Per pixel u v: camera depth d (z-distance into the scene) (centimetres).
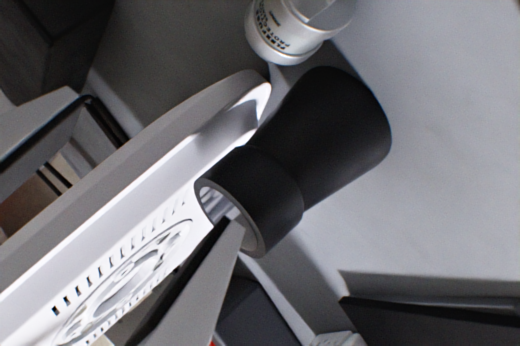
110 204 21.8
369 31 19.4
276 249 38.6
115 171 21.7
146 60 34.8
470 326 24.0
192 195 26.0
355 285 33.0
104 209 21.7
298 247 35.7
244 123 24.7
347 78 21.6
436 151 20.7
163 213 24.5
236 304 44.6
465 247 22.9
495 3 14.7
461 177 20.5
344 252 31.5
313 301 39.5
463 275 24.2
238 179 20.4
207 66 29.7
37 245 20.6
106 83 42.6
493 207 20.1
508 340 22.3
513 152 17.7
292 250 36.7
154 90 36.9
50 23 31.0
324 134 21.1
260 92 25.6
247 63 26.7
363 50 20.3
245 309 44.8
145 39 33.0
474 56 16.5
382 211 26.1
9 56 38.1
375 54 19.9
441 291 26.4
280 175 20.6
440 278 25.8
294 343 46.8
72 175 71.5
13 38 34.5
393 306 29.0
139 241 25.1
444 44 17.2
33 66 35.1
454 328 25.2
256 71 25.4
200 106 22.9
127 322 63.6
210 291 11.4
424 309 26.9
